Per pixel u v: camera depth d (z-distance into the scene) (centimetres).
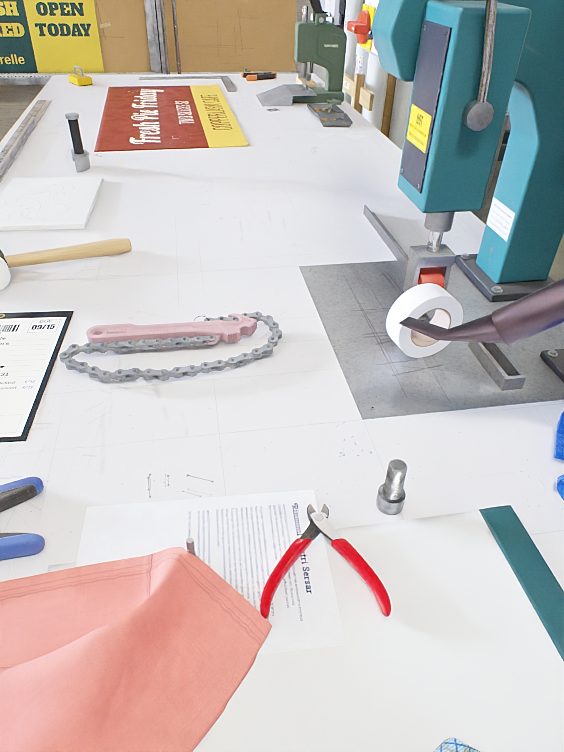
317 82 247.3
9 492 59.3
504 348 86.3
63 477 63.9
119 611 51.0
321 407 74.5
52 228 117.4
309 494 62.5
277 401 75.2
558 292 55.4
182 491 62.6
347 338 87.6
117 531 58.1
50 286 98.6
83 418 71.8
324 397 76.1
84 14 379.9
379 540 58.0
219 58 408.5
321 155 162.6
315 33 203.6
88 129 179.4
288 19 401.9
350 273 104.9
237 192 137.3
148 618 46.6
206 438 69.4
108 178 143.4
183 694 45.5
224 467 65.6
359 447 68.7
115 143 167.6
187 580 52.4
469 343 85.9
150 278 101.7
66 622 50.0
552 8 73.2
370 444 69.2
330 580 54.2
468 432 71.2
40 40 383.7
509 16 62.9
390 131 335.9
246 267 105.9
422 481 64.6
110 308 93.2
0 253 98.0
